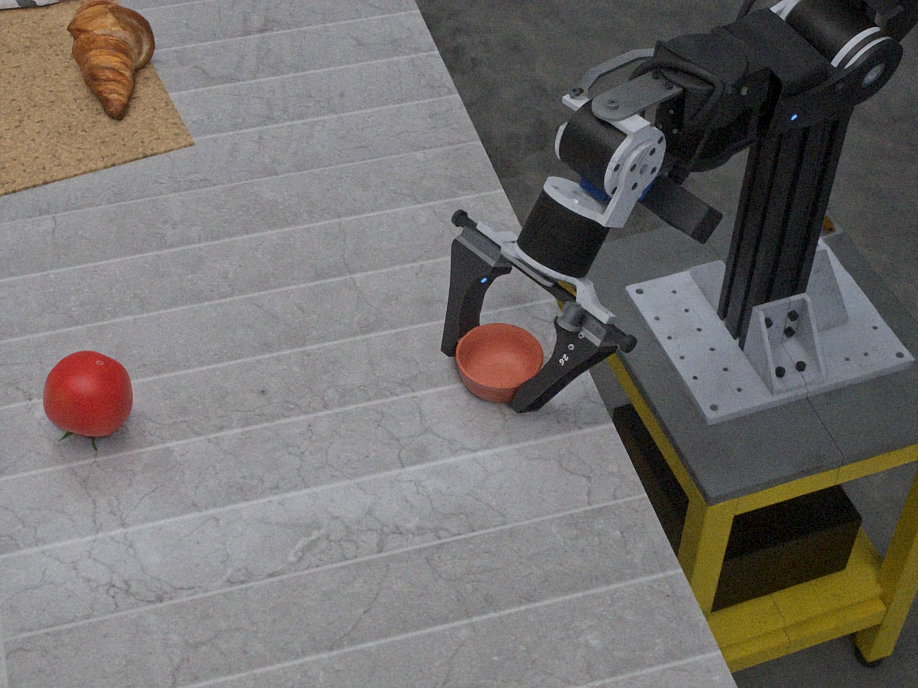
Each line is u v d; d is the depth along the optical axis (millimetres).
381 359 1201
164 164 1350
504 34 2832
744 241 1575
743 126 1153
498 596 1056
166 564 1068
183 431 1148
